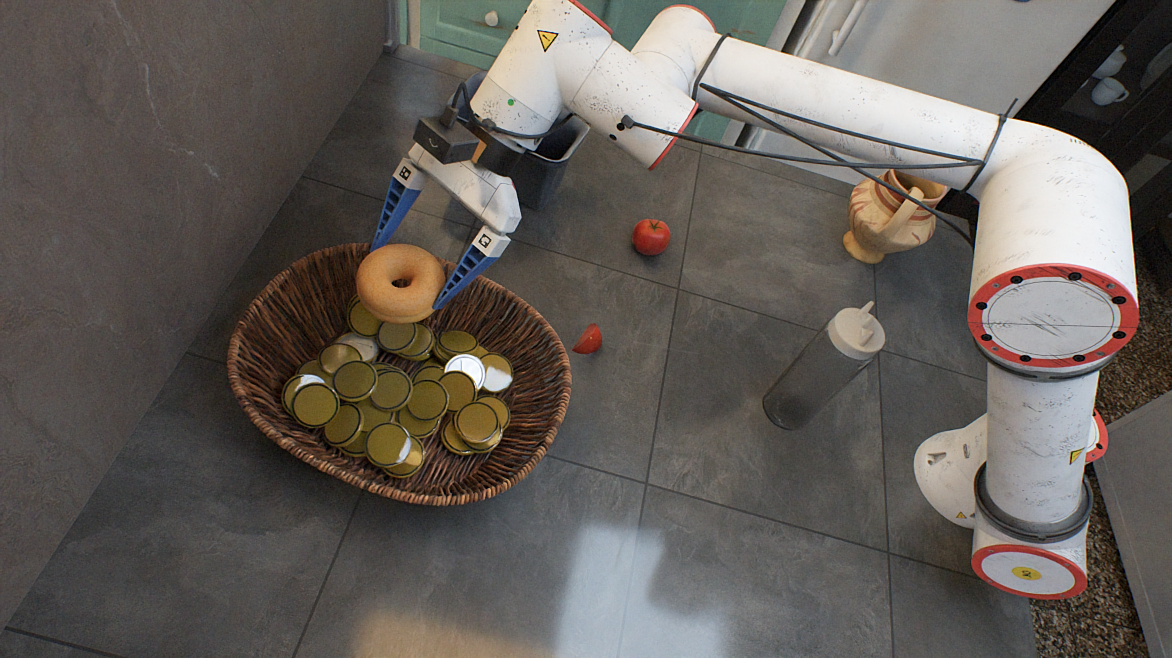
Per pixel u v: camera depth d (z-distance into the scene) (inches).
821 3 67.02
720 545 37.22
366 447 34.59
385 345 38.05
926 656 36.19
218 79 32.70
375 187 45.91
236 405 36.05
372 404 35.71
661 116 26.37
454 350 38.23
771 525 38.45
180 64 29.58
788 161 78.78
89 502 32.17
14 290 24.17
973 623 37.71
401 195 29.56
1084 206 22.72
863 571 38.07
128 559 31.22
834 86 27.45
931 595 38.10
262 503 33.68
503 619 33.02
